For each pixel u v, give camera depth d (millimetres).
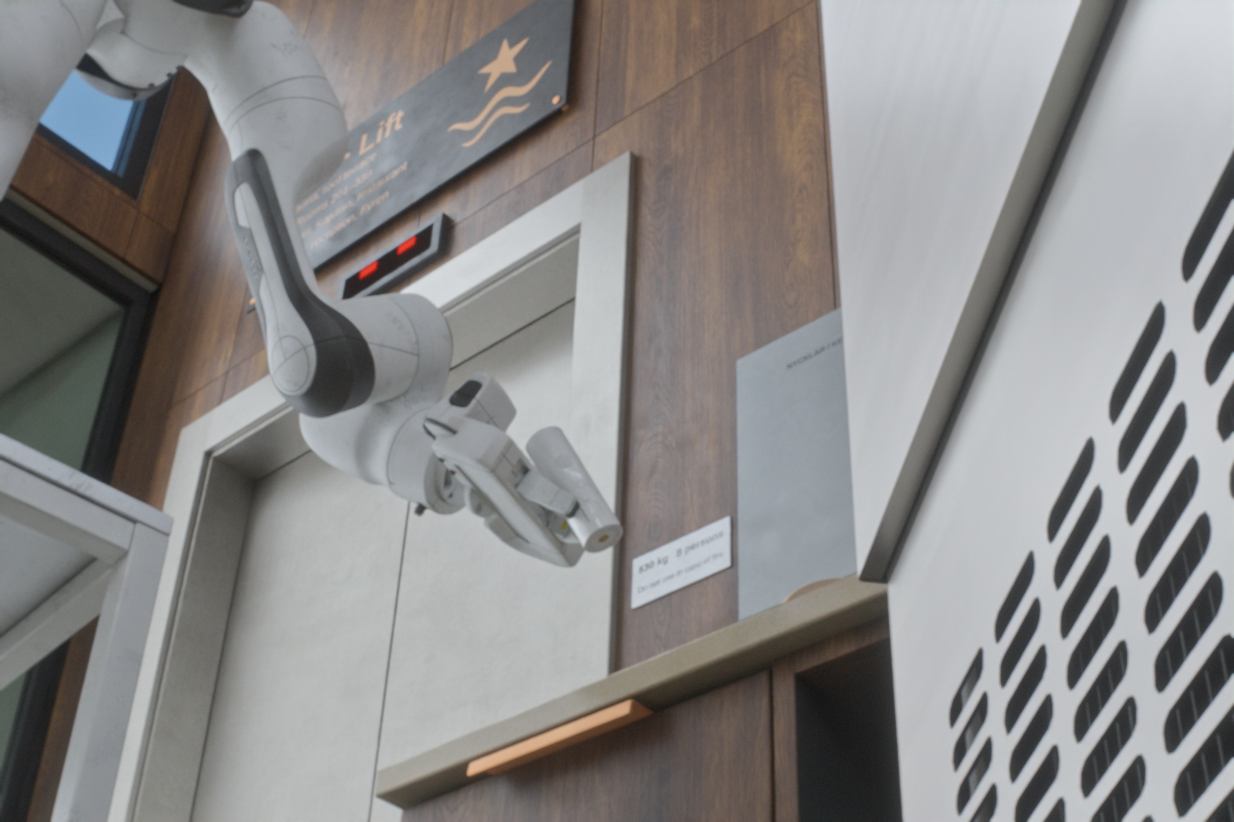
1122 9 368
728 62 2580
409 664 2541
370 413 1602
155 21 1568
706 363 2256
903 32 554
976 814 425
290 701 2705
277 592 2894
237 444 3050
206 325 3380
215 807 2701
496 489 1496
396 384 1568
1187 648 356
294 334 1509
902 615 519
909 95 537
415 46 3370
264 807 2610
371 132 3257
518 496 1498
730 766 1177
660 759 1226
